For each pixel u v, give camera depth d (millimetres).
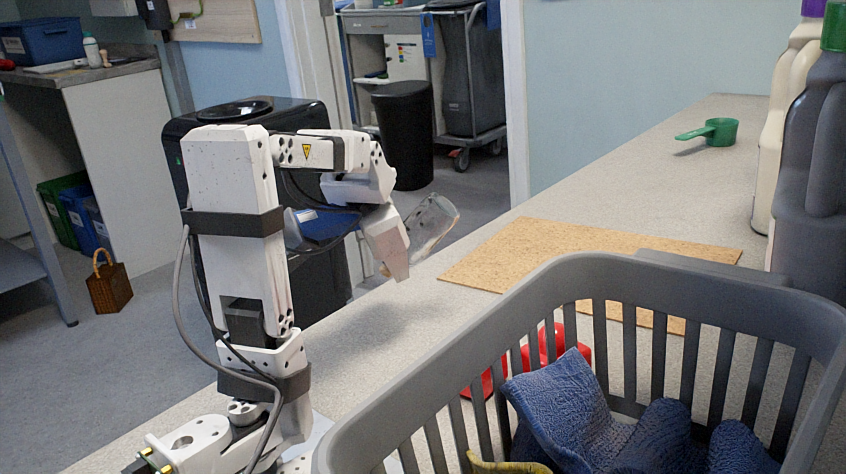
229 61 2672
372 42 4361
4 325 2807
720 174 1047
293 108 1606
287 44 2378
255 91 2633
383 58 4460
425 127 3733
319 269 1747
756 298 458
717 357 488
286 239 607
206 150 434
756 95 1452
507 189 3696
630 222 916
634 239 860
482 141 3924
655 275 499
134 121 2975
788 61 803
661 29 1538
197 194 448
